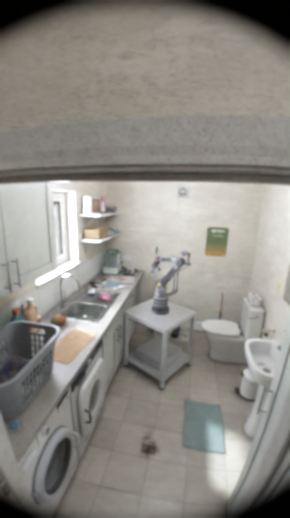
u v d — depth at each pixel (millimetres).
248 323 2672
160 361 2576
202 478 1562
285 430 456
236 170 320
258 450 1075
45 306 2168
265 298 2683
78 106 340
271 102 284
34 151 357
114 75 318
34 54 332
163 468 1653
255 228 3176
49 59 330
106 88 325
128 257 3672
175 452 1786
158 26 287
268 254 2695
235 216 3197
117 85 321
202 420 2089
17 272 1265
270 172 315
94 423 1987
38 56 332
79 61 322
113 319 2189
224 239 3302
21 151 362
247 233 3215
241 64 280
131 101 323
